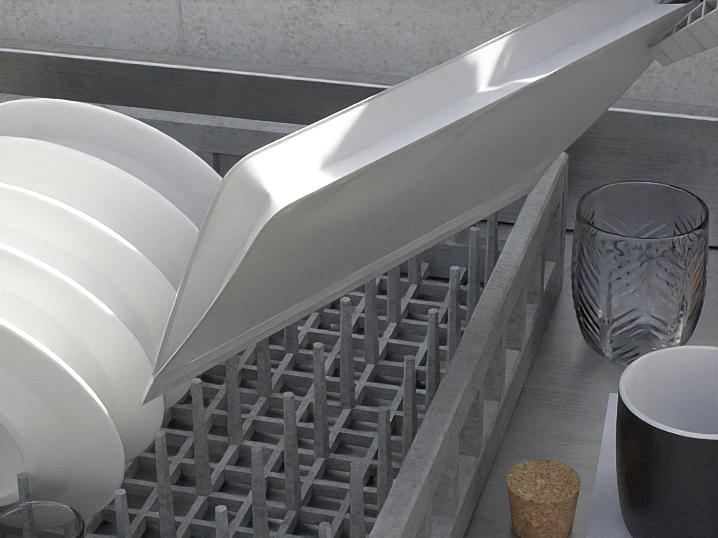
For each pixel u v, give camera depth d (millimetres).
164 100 1346
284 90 1313
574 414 1093
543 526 975
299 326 1191
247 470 1028
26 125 1031
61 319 901
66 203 984
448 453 916
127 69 1342
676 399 1001
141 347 911
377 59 1397
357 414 1083
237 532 979
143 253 998
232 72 1319
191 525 986
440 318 1173
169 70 1332
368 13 1380
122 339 906
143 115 1250
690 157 1247
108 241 931
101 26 1448
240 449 1053
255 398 1099
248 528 980
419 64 1388
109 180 972
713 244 1273
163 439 930
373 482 1035
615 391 1115
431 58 1382
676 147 1247
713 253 1269
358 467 902
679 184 1259
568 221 1297
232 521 985
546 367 1141
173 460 1037
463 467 995
